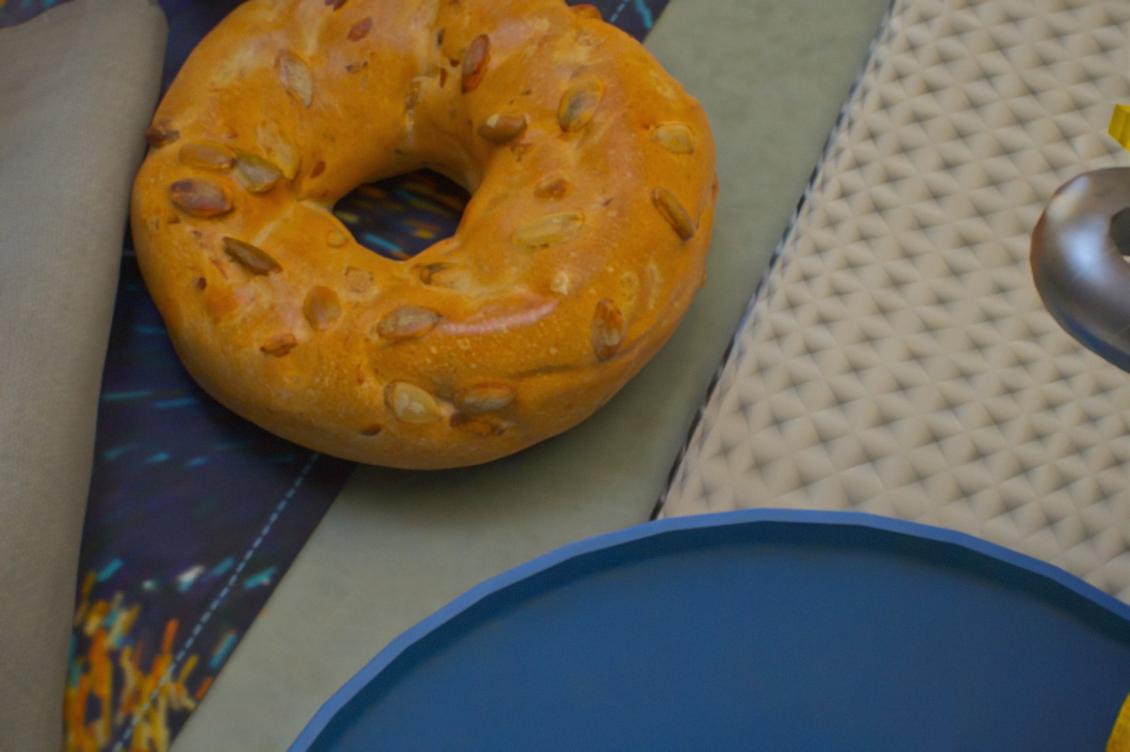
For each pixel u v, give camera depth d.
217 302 0.467
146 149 0.512
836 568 0.402
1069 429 0.471
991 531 0.462
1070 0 0.515
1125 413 0.473
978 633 0.400
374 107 0.488
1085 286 0.367
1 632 0.440
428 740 0.395
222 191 0.472
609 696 0.404
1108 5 0.514
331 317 0.462
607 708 0.404
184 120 0.482
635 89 0.474
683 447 0.475
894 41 0.514
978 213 0.494
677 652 0.404
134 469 0.481
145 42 0.503
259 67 0.488
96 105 0.490
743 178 0.507
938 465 0.468
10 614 0.442
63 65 0.501
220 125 0.479
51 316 0.465
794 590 0.403
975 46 0.511
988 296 0.486
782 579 0.403
